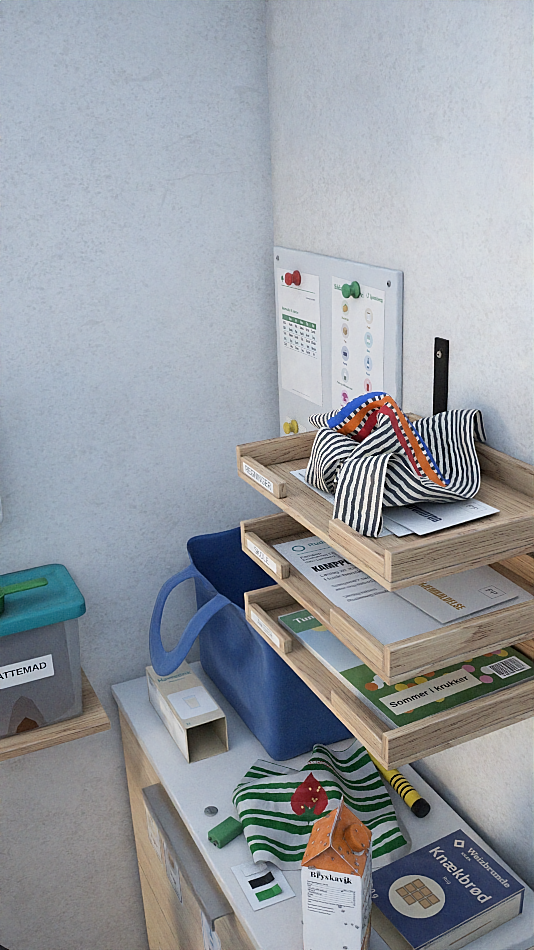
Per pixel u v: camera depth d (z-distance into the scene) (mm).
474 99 1005
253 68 1428
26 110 1304
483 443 1116
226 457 1630
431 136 1090
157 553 1631
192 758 1450
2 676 1393
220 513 1662
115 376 1492
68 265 1402
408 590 1042
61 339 1434
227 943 1281
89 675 1650
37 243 1371
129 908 1868
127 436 1535
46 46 1288
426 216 1132
